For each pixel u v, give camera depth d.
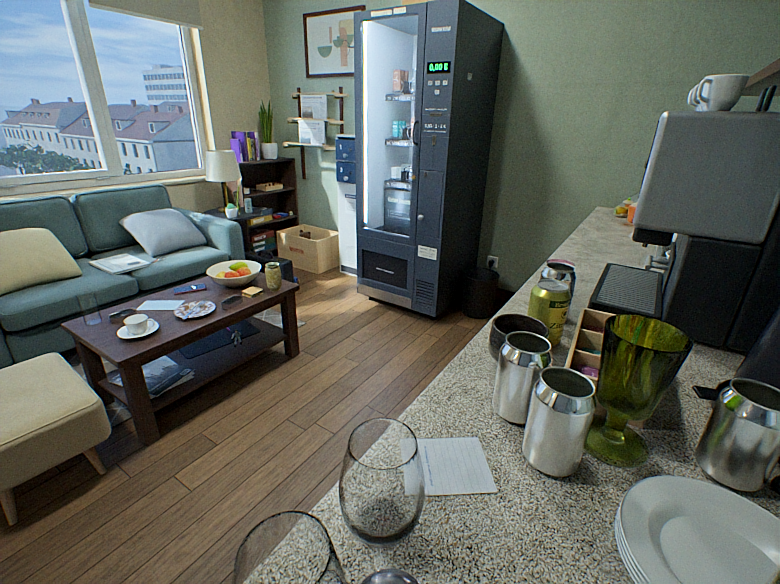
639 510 0.382
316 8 3.122
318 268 3.433
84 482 1.467
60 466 1.529
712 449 0.448
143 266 2.310
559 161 2.510
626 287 0.889
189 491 1.443
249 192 3.485
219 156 2.936
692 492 0.403
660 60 2.092
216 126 3.307
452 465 0.466
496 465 0.469
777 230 0.622
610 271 0.979
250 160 3.405
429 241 2.453
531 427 0.452
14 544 1.252
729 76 0.619
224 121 3.356
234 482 1.483
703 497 0.398
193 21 2.950
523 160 2.627
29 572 1.177
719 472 0.444
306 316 2.722
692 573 0.341
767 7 1.828
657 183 0.687
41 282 2.024
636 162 2.289
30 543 1.257
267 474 1.520
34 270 1.984
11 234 2.047
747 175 0.620
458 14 1.956
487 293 2.663
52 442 1.290
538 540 0.386
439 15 2.003
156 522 1.331
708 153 0.637
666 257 1.153
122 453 1.594
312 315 2.738
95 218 2.458
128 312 1.733
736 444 0.425
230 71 3.297
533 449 0.453
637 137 2.250
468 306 2.740
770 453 0.413
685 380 0.635
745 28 1.887
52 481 1.466
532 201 2.678
